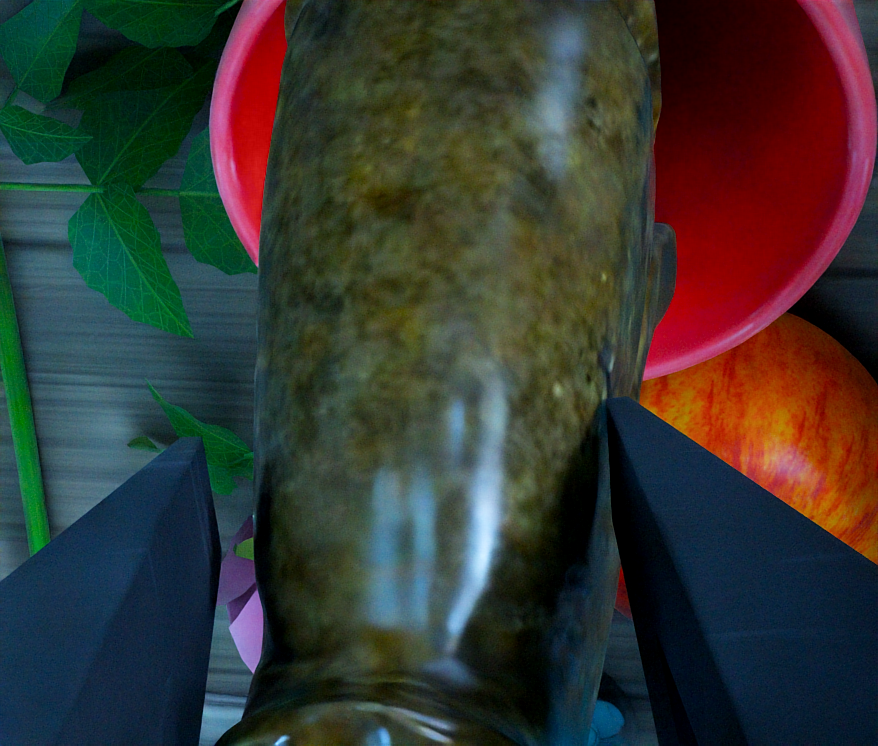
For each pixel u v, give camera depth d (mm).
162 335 592
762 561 148
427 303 169
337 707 156
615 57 181
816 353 531
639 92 183
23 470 621
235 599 604
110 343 596
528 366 169
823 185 414
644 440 166
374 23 180
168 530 167
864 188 404
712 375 523
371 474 167
